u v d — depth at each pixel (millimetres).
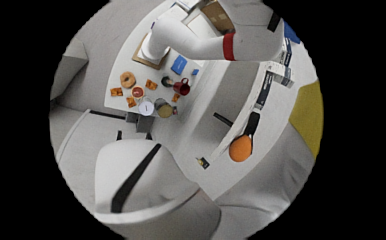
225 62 442
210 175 377
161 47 176
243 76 343
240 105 347
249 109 151
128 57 240
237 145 182
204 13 227
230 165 316
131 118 967
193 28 299
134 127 1021
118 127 811
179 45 144
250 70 308
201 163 439
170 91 484
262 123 249
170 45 147
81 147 229
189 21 255
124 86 288
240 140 182
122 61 233
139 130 908
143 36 215
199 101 568
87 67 331
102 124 642
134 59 258
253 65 291
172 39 125
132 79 296
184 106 625
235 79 381
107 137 570
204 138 476
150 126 988
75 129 248
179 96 528
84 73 333
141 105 324
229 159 330
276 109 200
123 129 844
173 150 688
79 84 328
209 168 397
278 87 188
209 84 525
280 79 124
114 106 311
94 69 437
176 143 674
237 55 91
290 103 137
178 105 583
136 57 258
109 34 291
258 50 50
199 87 554
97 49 308
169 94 491
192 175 470
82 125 366
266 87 157
